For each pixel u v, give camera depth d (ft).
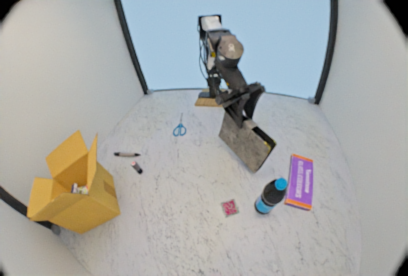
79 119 1.707
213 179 1.495
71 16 0.833
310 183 1.167
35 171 0.965
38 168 1.020
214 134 1.956
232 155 1.673
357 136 1.039
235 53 0.800
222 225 1.153
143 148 1.971
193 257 0.981
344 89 1.244
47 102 1.076
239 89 0.963
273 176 1.395
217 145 1.813
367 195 0.710
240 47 0.790
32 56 0.575
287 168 1.423
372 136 0.739
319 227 0.894
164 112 2.539
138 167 1.587
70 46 1.126
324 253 0.696
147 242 1.099
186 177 1.558
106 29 1.629
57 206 0.671
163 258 0.987
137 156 1.881
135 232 1.172
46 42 0.690
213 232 1.120
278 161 1.508
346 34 0.760
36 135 0.977
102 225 1.219
